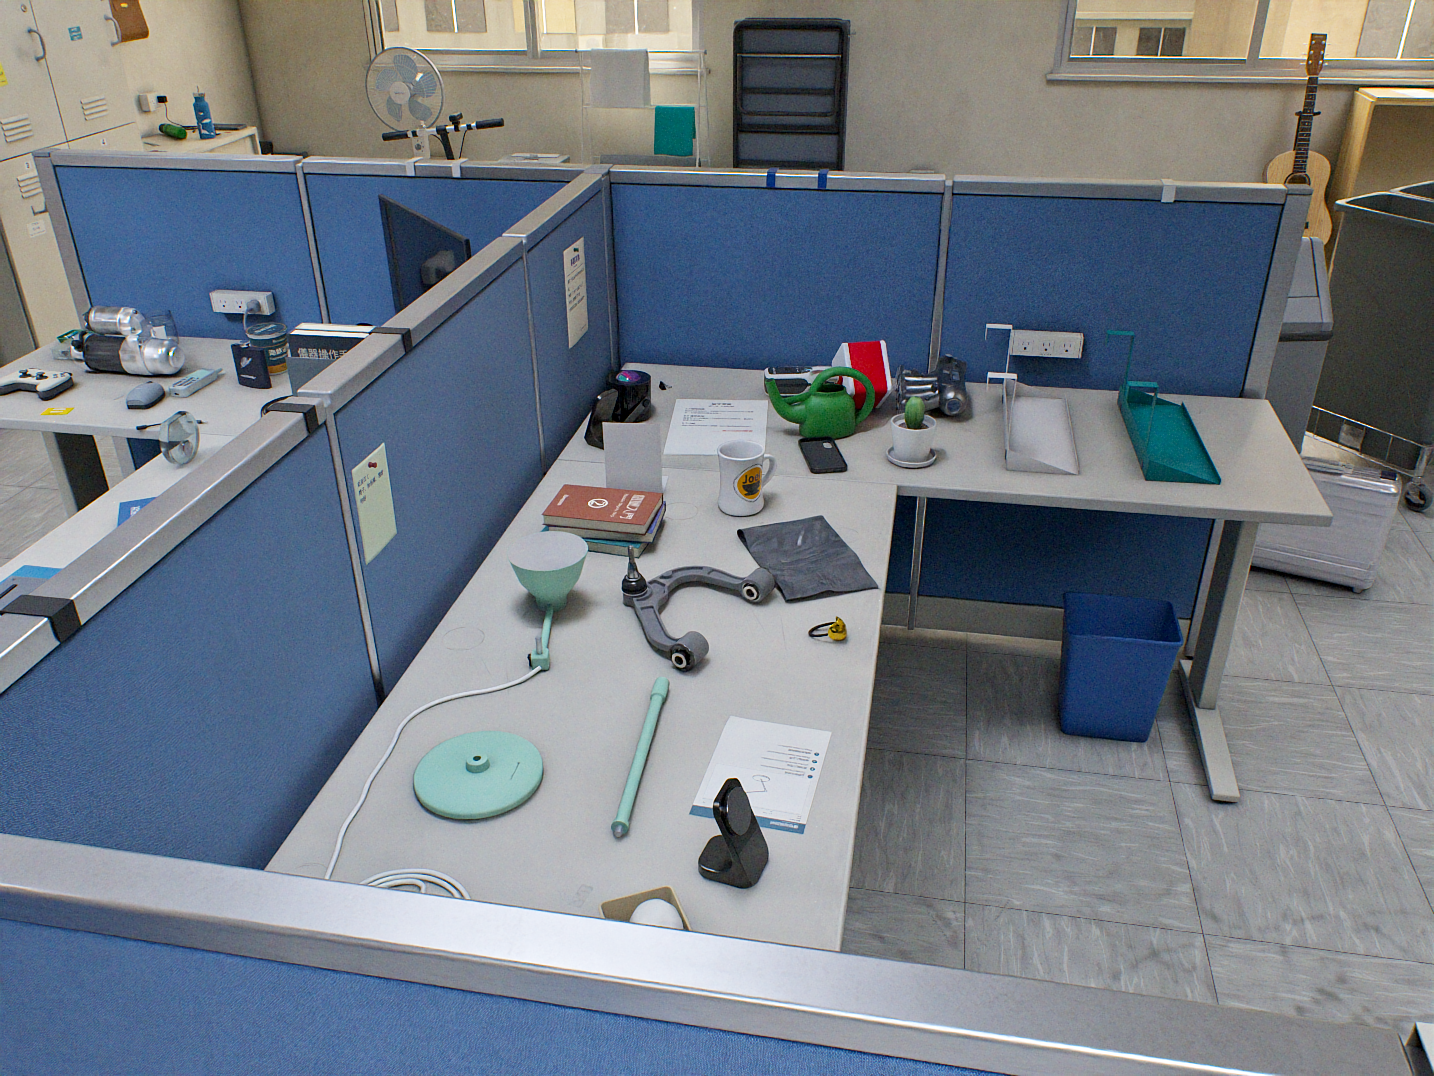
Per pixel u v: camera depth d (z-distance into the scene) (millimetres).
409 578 1854
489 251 2141
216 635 1349
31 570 2075
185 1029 831
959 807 2605
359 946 748
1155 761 2732
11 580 2007
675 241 2799
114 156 2965
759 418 2620
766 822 1500
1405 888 2382
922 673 3045
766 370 2729
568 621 1915
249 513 1395
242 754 1424
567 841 1476
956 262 2698
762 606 1947
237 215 2981
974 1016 692
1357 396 3847
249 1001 801
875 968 723
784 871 1427
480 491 2122
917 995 706
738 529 2141
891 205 2664
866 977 718
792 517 2218
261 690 1454
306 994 785
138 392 2710
